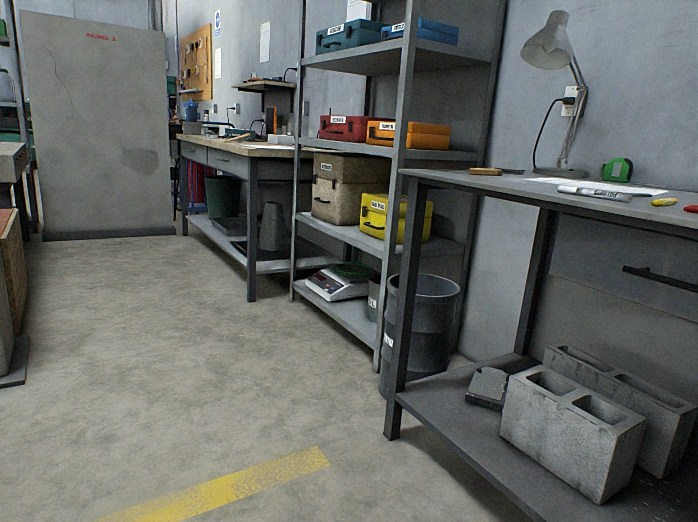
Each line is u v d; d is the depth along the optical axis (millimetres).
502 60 1799
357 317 2172
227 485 1269
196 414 1565
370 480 1326
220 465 1342
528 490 1086
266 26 3735
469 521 1209
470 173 1248
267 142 3239
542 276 1698
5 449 1343
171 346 2017
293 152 2443
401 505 1245
